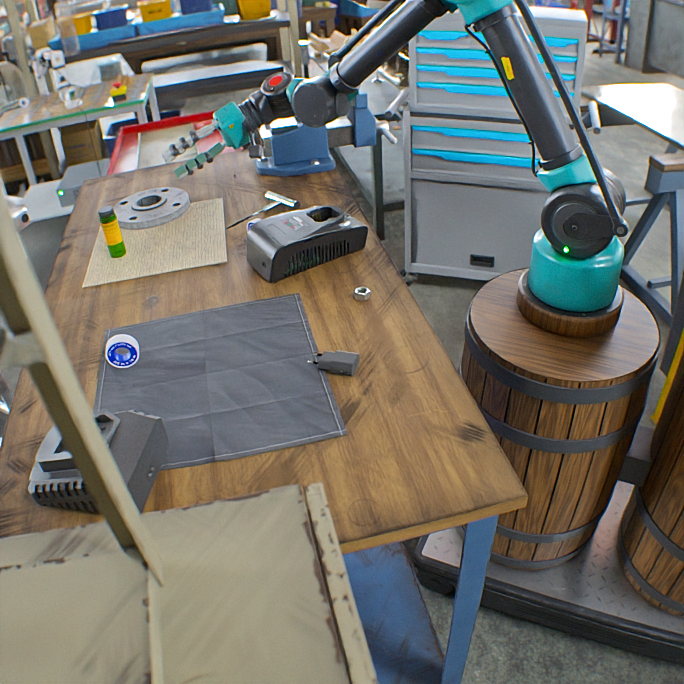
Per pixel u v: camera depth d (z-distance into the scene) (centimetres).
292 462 71.9
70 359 90.2
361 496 67.3
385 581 126.6
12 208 126.0
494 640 133.4
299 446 73.8
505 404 104.5
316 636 41.0
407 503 66.1
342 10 583.8
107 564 42.9
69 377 33.0
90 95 279.4
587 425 100.2
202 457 73.0
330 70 111.6
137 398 82.2
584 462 105.9
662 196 211.8
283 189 134.5
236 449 73.8
